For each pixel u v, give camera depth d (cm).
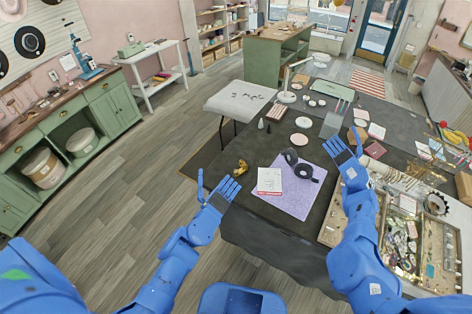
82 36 177.5
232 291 109.7
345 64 392.7
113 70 190.4
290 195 77.8
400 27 316.0
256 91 168.3
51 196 182.2
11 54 118.0
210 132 242.6
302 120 108.4
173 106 289.4
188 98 302.4
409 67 345.8
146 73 291.9
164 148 228.0
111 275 132.8
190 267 46.1
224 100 159.8
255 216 76.9
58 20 143.8
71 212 171.8
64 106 159.6
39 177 164.5
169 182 194.5
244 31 435.8
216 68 379.4
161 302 35.0
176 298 123.7
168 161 213.8
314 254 79.7
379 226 65.3
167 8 260.6
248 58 268.5
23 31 117.7
